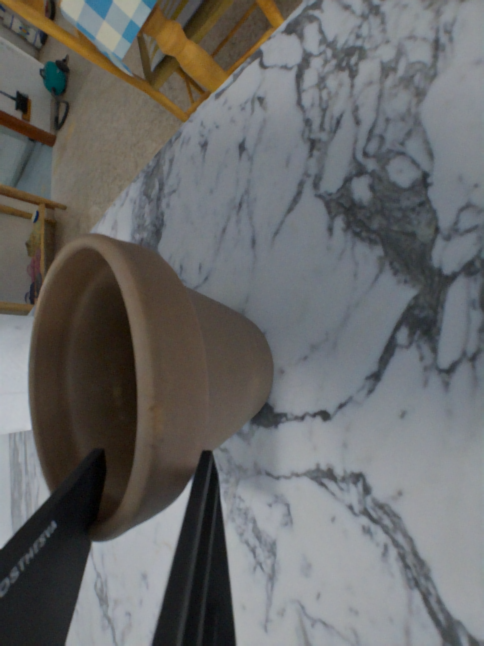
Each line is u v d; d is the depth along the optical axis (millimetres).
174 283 98
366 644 121
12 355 232
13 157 3584
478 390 107
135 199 278
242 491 172
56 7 3782
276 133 180
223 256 198
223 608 80
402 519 118
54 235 2538
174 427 79
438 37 125
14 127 2654
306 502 146
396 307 130
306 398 153
